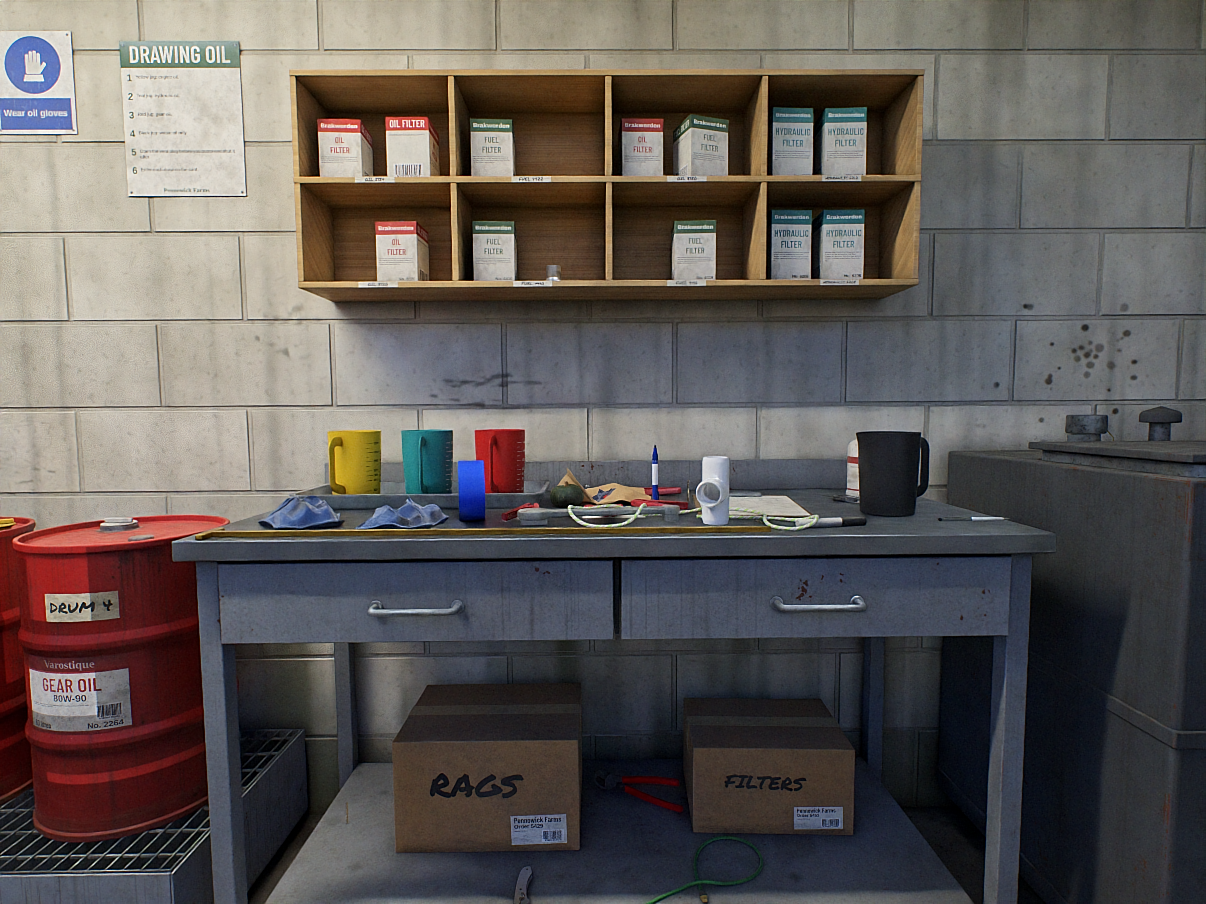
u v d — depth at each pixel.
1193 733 1.064
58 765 1.310
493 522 1.270
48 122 1.675
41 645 1.288
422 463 1.453
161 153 1.684
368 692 1.801
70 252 1.703
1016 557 1.156
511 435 1.500
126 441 1.741
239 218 1.701
